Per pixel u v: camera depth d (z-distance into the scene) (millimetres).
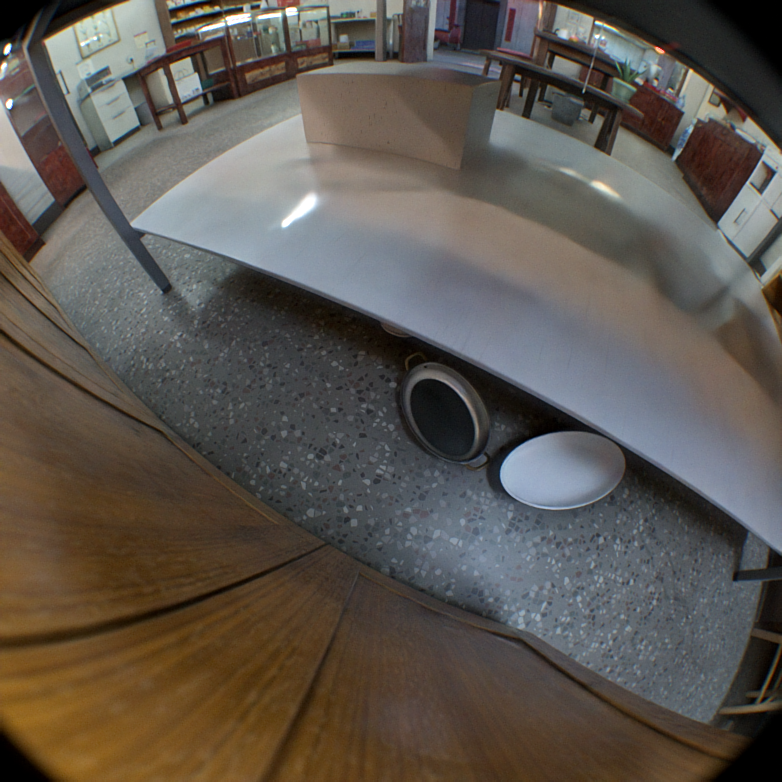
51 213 1063
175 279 696
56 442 105
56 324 346
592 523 448
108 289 706
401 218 429
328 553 324
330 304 641
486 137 559
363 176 491
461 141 448
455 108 390
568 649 350
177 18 1153
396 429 528
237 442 516
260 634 92
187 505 196
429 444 514
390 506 475
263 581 148
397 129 480
